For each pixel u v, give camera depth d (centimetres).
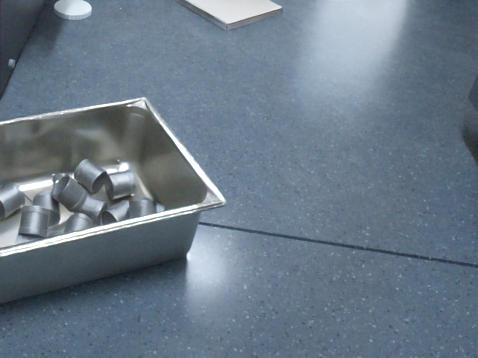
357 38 195.3
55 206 119.9
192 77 170.5
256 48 186.2
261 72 174.7
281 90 167.5
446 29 204.2
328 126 154.8
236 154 143.4
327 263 117.6
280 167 140.4
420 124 157.7
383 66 181.4
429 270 117.5
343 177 138.7
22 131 125.8
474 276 116.9
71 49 179.6
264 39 191.3
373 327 106.2
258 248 119.7
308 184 136.1
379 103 164.8
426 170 142.4
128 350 100.0
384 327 106.3
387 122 157.7
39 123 126.4
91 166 129.1
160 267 114.5
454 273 117.2
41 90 161.0
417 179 139.6
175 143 121.2
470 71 181.9
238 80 170.5
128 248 107.8
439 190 136.9
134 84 165.9
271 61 180.2
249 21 199.0
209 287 111.3
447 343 104.4
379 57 185.8
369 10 213.2
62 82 164.7
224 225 124.3
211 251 118.4
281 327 105.2
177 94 163.0
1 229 120.0
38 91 160.5
